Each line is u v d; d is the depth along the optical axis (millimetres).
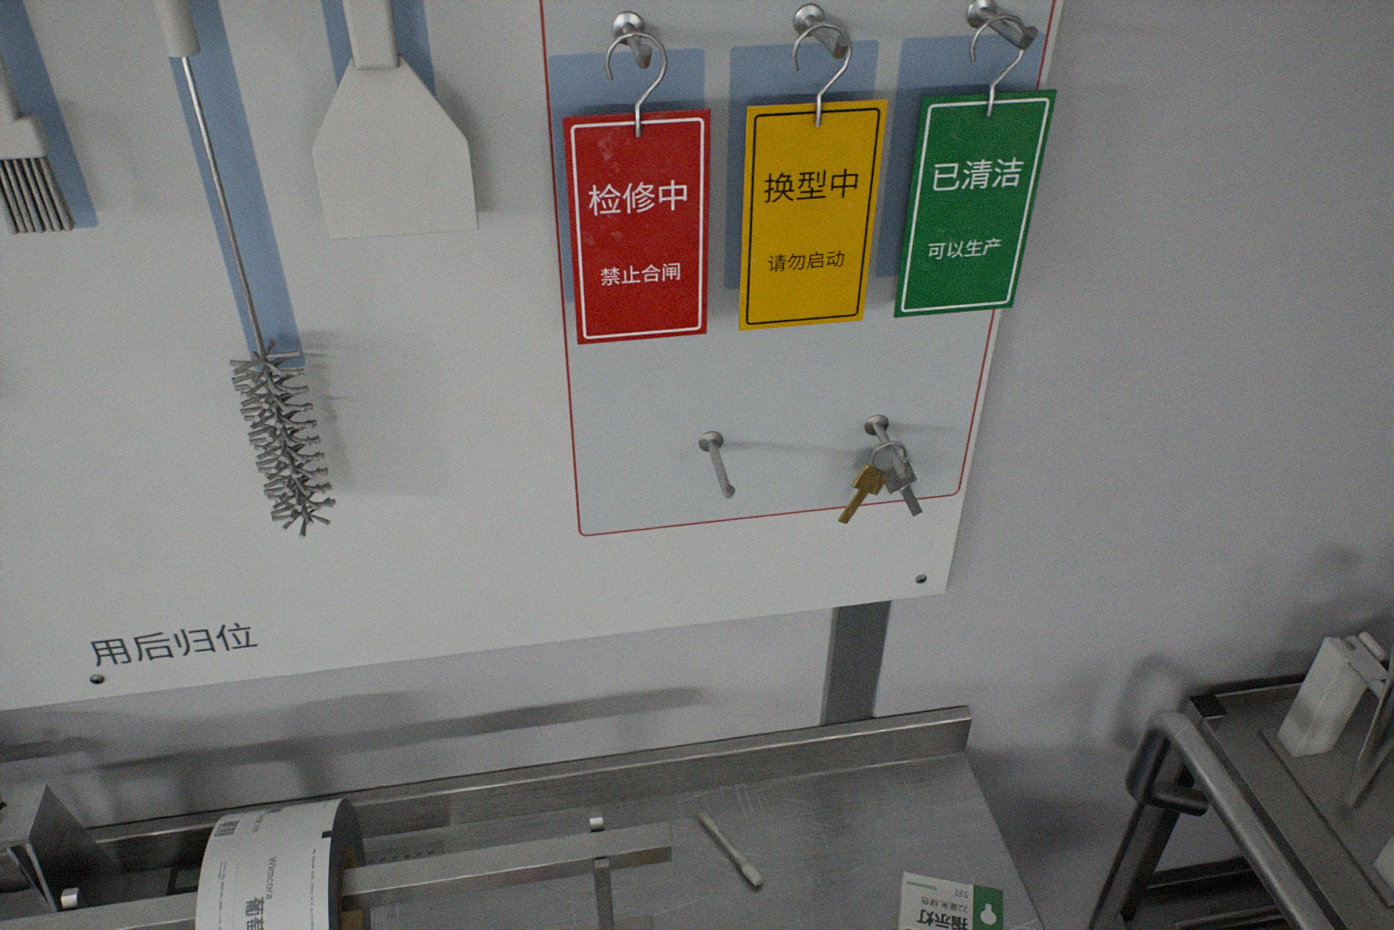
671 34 600
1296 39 681
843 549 857
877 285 719
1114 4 647
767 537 835
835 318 692
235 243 592
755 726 989
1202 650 1038
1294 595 1012
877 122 619
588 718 942
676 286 658
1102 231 740
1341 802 983
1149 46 667
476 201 637
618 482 778
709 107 628
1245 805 864
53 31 546
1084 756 1109
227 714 865
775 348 734
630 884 930
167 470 708
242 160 600
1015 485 867
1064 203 722
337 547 769
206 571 761
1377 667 941
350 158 574
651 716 955
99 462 696
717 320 713
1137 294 776
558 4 580
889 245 702
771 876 936
